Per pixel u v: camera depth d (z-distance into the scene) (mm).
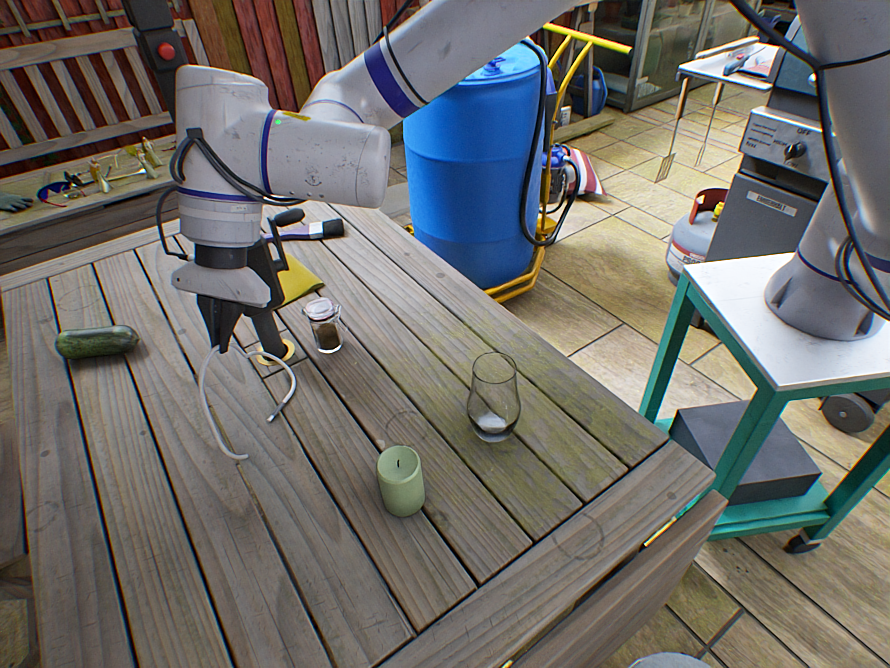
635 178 3005
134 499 779
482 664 601
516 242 2050
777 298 1003
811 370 895
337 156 605
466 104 1659
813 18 523
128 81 2485
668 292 2242
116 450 846
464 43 645
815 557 1400
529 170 1838
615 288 2277
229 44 2638
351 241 1274
